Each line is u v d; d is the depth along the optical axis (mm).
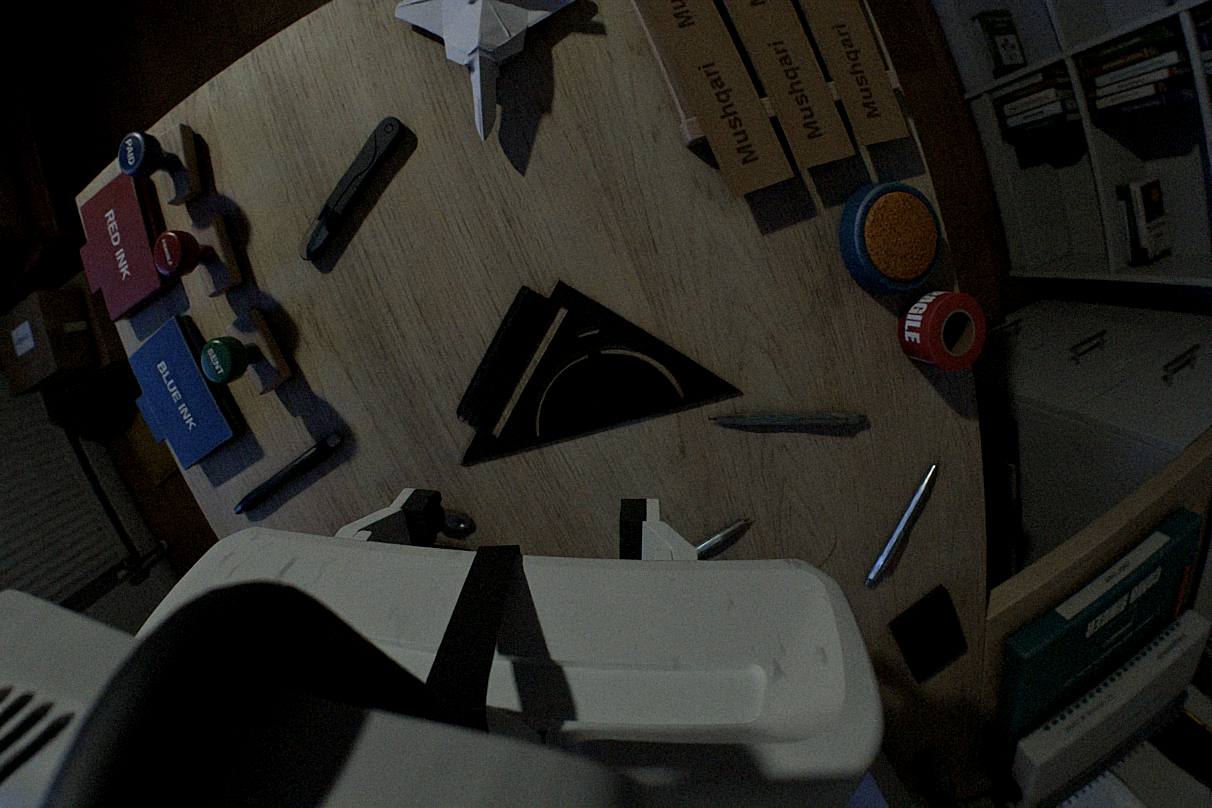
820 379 353
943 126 1120
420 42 270
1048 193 1097
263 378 303
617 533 374
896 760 495
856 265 317
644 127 299
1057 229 1127
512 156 298
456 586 119
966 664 457
